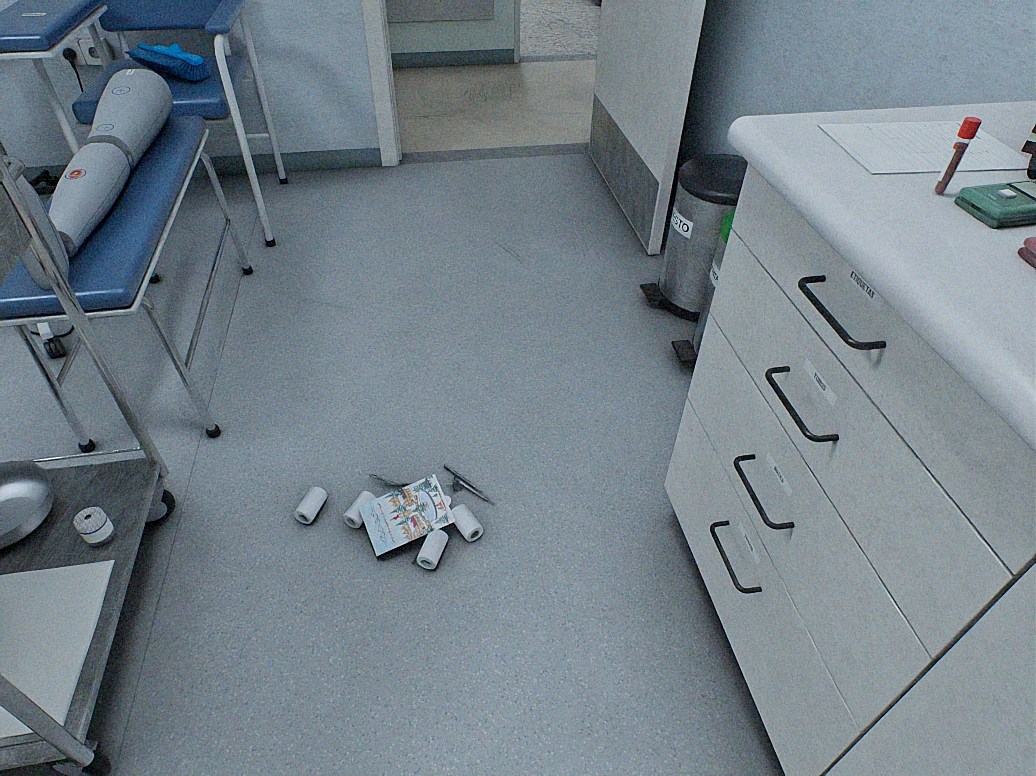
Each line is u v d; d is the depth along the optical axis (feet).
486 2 12.007
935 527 2.151
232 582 4.499
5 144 8.414
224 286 7.115
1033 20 3.632
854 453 2.530
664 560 4.659
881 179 2.490
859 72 5.045
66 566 3.940
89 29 7.316
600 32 8.559
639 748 3.750
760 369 3.181
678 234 6.325
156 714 3.861
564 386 5.989
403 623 4.292
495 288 7.135
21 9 6.236
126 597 4.410
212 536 4.770
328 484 5.132
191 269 7.354
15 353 6.258
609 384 6.015
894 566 2.369
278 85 8.460
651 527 4.864
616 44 7.987
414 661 4.108
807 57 5.665
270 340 6.439
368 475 5.202
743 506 3.518
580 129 10.422
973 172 2.543
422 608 4.371
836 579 2.733
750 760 3.710
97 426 5.566
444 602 4.405
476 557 4.662
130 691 3.957
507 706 3.914
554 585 4.506
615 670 4.078
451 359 6.254
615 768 3.673
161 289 7.062
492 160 9.540
